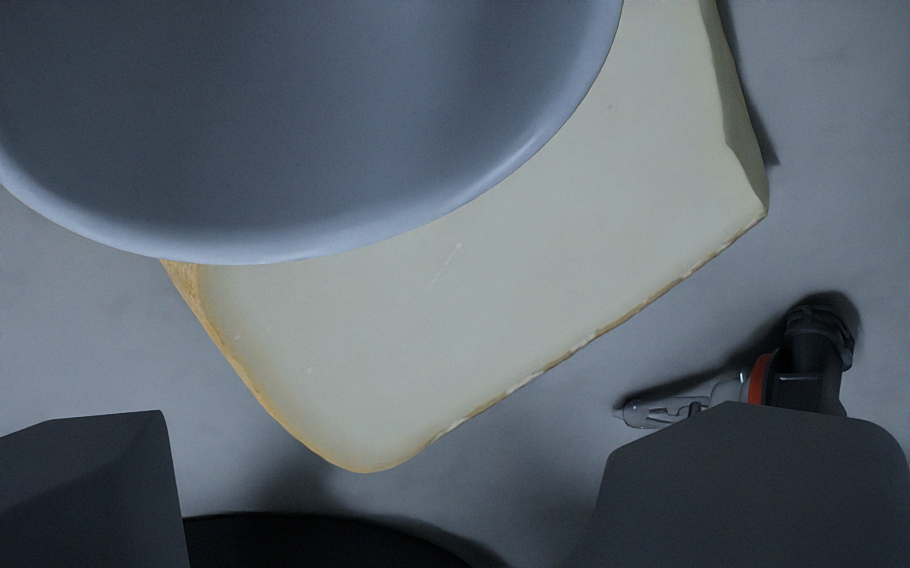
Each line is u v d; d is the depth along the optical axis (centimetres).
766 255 49.4
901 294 51.9
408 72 30.1
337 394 42.0
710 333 51.4
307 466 52.3
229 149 29.8
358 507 54.2
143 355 47.3
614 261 43.9
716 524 14.7
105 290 45.3
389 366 42.3
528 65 28.3
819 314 50.6
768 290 50.5
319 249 29.0
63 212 27.3
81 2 30.2
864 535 14.4
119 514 17.5
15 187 26.7
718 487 15.6
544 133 28.1
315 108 30.3
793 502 15.2
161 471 19.6
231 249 28.7
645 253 44.3
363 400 42.6
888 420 56.5
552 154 40.6
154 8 31.1
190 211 28.8
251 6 31.6
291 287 39.2
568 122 40.2
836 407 50.6
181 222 28.6
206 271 37.7
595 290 44.2
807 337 50.6
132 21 30.6
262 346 39.9
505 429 52.8
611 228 43.1
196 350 47.6
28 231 43.3
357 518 54.6
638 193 42.8
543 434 53.4
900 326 53.0
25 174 26.7
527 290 43.0
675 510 15.0
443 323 42.3
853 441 17.2
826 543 14.2
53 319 45.7
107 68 29.7
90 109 28.9
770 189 47.5
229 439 50.6
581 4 26.9
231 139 29.9
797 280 50.5
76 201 27.5
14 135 26.7
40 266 44.2
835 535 14.4
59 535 16.7
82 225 27.6
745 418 18.0
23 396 47.6
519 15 28.8
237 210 29.0
